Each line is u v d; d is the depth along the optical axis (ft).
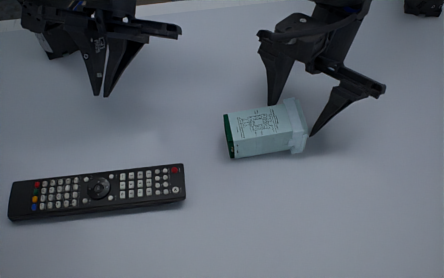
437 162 1.876
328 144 1.954
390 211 1.773
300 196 1.830
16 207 1.801
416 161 1.884
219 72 2.211
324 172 1.882
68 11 1.745
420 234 1.716
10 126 2.109
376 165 1.885
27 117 2.132
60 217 1.844
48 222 1.835
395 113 2.020
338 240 1.723
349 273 1.654
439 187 1.815
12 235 1.814
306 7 2.420
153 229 1.792
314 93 2.107
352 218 1.767
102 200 1.796
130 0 1.661
